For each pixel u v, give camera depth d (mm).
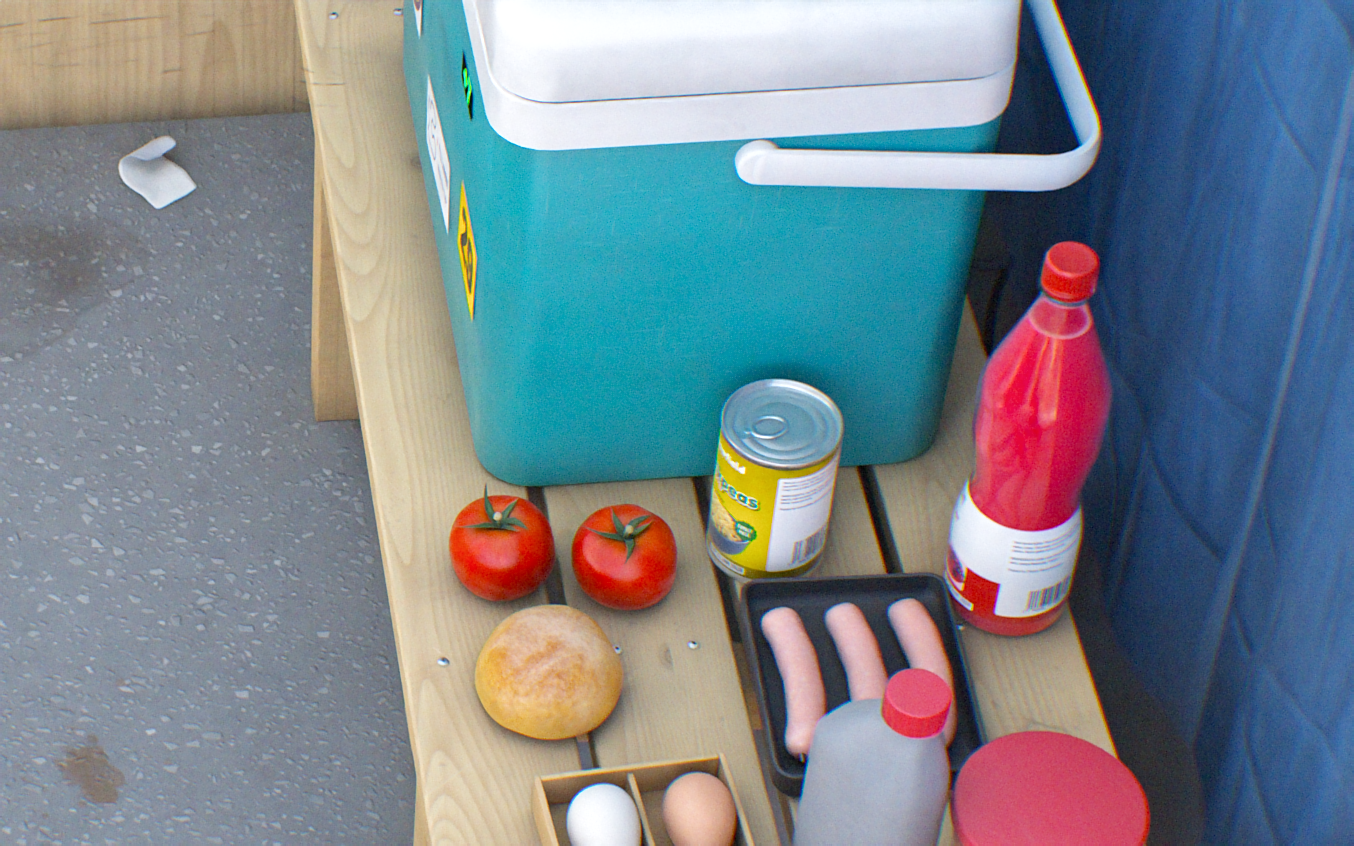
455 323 2555
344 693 2881
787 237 2336
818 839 2199
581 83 2234
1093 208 2565
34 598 2951
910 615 2361
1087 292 2214
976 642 2382
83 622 2933
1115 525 2592
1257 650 2314
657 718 2339
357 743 2846
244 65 3315
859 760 2134
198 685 2887
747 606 2375
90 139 3333
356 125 2733
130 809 2802
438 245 2625
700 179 2296
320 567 2973
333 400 3070
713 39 2222
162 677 2893
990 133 2300
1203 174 2380
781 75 2243
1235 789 2343
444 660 2370
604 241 2325
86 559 2980
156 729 2857
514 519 2388
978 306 2935
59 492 3031
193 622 2933
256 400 3104
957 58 2246
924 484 2479
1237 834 2336
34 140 3333
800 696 2314
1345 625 2137
